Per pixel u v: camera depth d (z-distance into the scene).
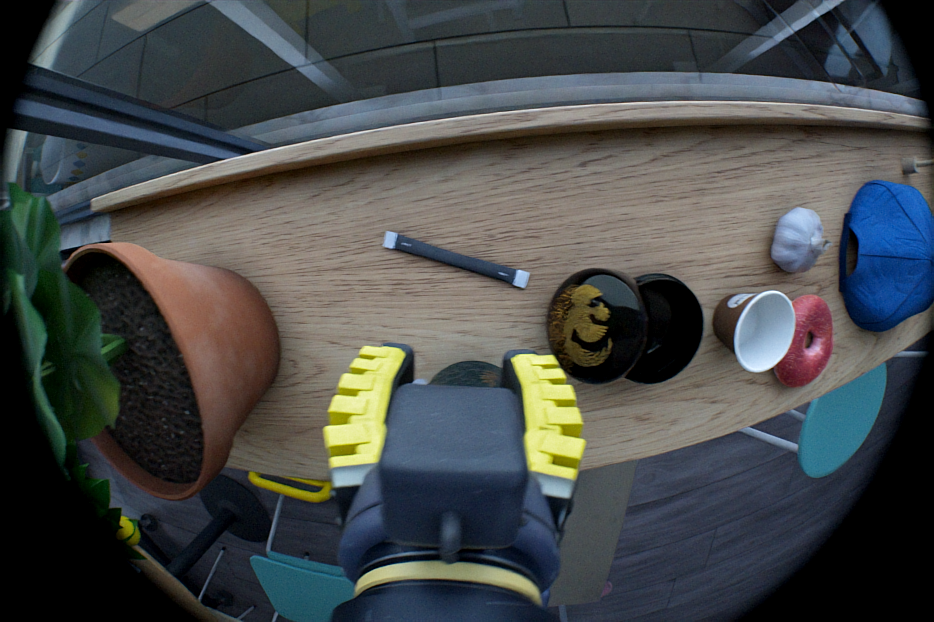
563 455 0.104
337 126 0.893
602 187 0.326
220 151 0.651
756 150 0.317
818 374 0.295
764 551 1.284
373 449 0.103
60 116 0.281
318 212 0.338
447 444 0.060
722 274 0.321
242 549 1.422
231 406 0.212
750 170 0.318
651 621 1.322
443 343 0.334
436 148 0.332
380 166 0.334
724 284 0.321
